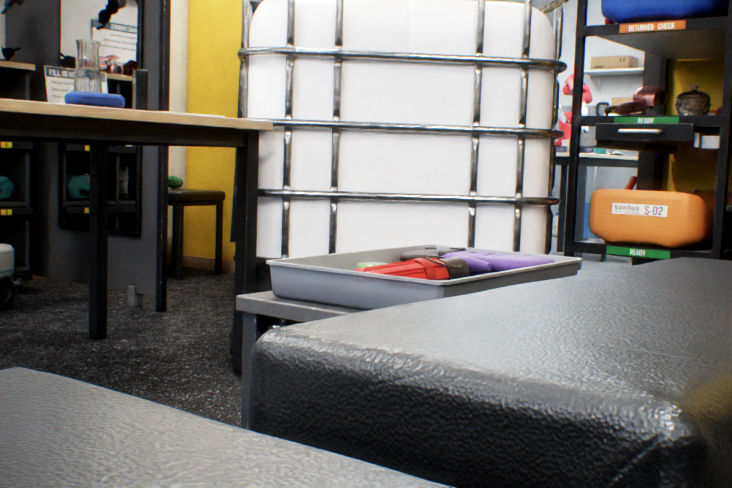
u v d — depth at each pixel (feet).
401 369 2.079
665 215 8.889
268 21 8.940
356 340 2.238
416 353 2.106
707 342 2.340
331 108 8.999
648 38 9.648
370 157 9.080
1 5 13.909
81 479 1.187
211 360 9.291
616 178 27.952
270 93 8.970
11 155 13.315
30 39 13.544
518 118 9.183
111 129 7.344
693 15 8.758
